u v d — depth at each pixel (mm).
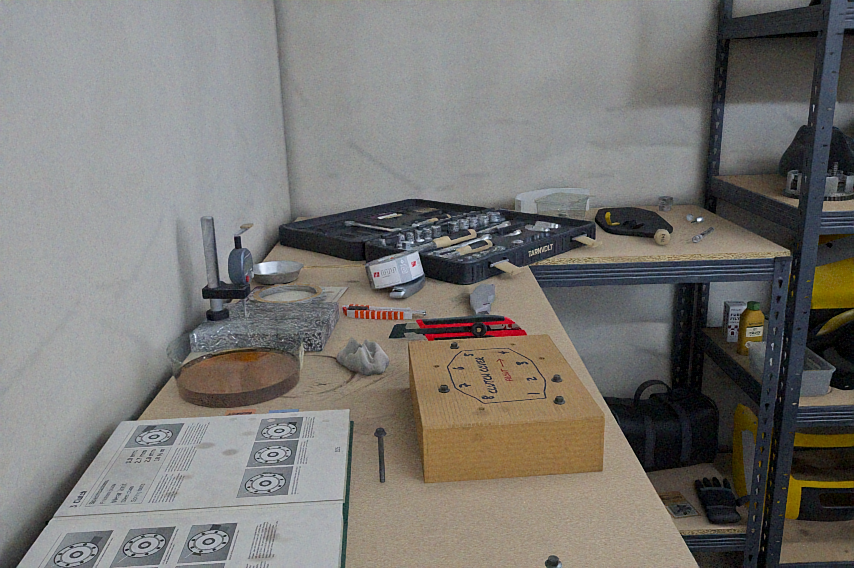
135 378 1011
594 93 2182
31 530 735
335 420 888
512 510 736
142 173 1060
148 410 980
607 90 2180
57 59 819
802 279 1711
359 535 703
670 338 2399
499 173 2245
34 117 766
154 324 1089
